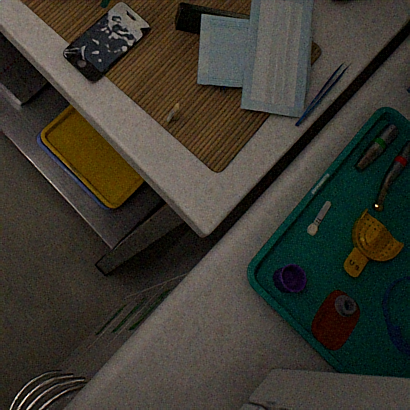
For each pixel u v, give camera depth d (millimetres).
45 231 1684
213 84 899
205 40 898
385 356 798
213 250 839
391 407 492
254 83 906
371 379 551
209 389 763
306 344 796
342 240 851
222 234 1046
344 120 927
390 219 870
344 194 877
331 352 792
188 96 910
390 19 1005
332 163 874
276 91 911
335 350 794
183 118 896
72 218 1705
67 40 924
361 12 1004
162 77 917
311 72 951
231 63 905
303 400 622
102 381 756
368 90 953
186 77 922
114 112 890
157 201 1483
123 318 1198
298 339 798
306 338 778
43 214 1701
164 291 1045
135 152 871
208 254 838
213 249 841
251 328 797
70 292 1630
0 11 933
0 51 1548
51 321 1598
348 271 816
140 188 1490
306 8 934
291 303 811
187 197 854
